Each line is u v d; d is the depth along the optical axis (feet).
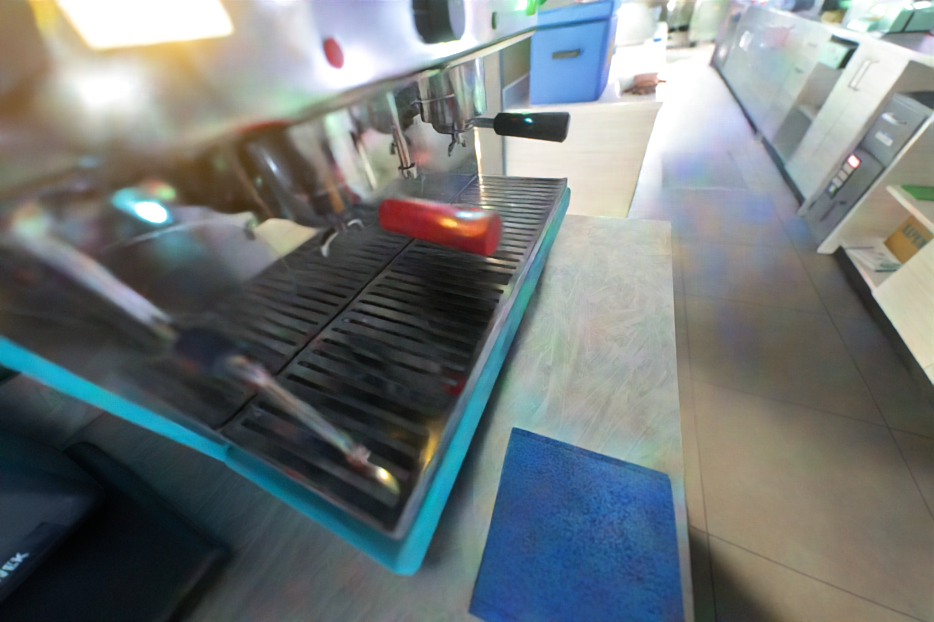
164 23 0.335
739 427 3.762
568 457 0.988
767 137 9.069
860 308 4.820
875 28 6.085
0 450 0.845
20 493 0.820
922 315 3.823
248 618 0.839
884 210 5.099
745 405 3.943
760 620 2.653
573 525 0.856
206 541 0.912
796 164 7.262
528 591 0.776
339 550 0.918
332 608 0.830
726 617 2.685
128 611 0.805
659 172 9.226
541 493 0.923
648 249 1.799
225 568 0.925
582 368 1.263
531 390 1.217
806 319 4.786
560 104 4.704
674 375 1.194
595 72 4.281
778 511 3.155
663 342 1.311
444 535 0.910
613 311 1.475
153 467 1.185
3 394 1.150
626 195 5.100
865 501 3.140
